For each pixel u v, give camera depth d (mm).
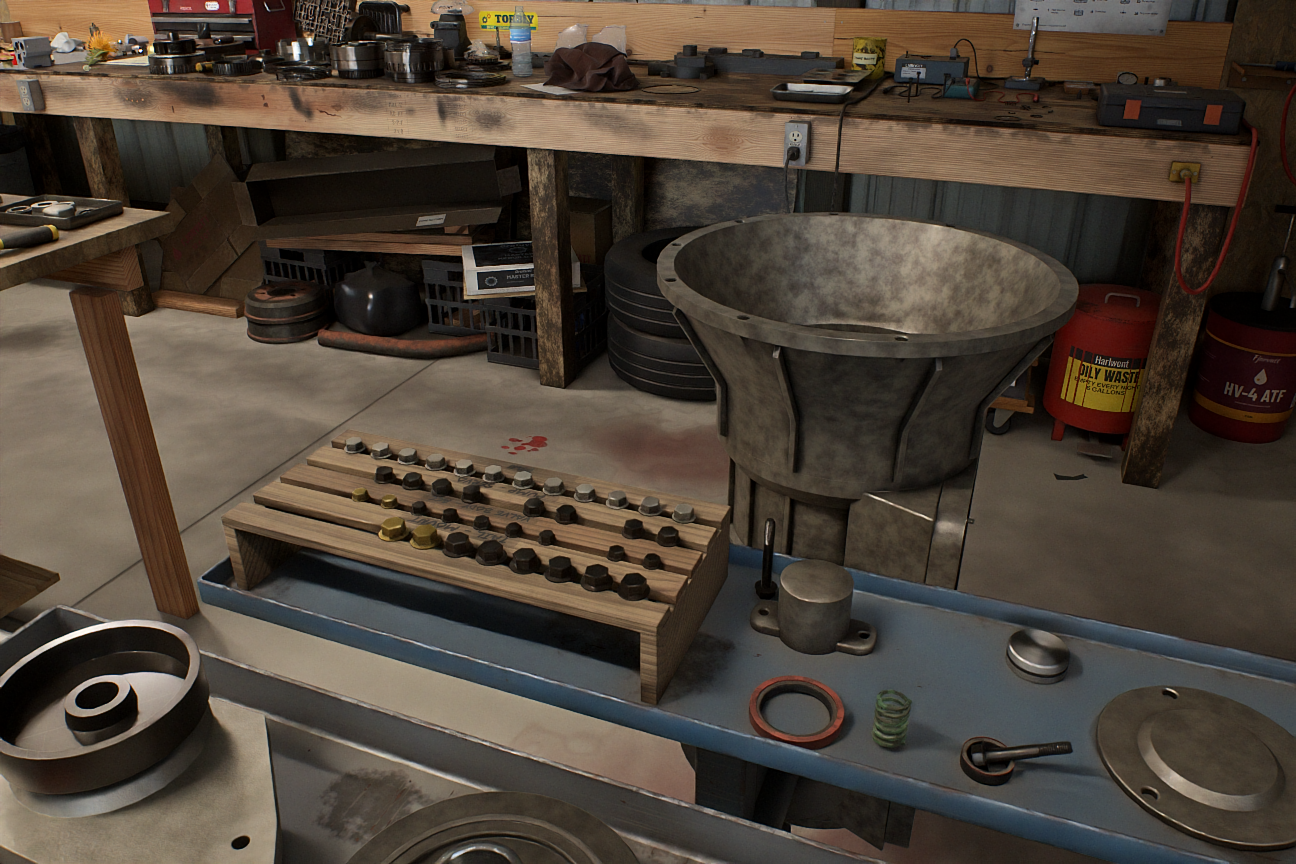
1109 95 2219
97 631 610
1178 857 517
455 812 548
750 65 3083
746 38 3182
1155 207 2845
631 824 595
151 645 618
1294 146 2739
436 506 744
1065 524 2414
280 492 763
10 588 1820
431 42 2874
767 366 868
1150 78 2804
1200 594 2153
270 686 676
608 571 657
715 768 730
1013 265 1024
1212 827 543
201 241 3882
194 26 3656
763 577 742
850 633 698
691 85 2835
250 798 549
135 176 4620
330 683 1907
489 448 2780
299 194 3599
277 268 3901
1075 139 2252
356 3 3644
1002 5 2988
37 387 3164
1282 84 2685
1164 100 2183
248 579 754
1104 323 2581
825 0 3079
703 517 729
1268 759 580
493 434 2857
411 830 537
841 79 2781
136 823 533
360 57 2965
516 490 764
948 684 661
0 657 699
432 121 2860
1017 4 2848
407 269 4075
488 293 3088
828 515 972
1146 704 633
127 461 1927
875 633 698
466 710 1842
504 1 3434
